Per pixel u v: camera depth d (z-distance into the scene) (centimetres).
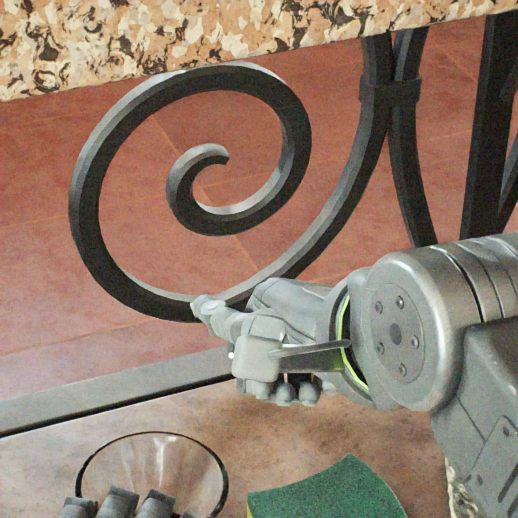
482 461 54.3
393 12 48.1
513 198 108.4
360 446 98.3
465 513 91.9
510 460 52.6
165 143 247.8
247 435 99.1
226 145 247.5
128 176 238.9
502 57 95.2
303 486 91.3
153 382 105.1
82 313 208.3
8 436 100.8
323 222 102.7
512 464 52.5
